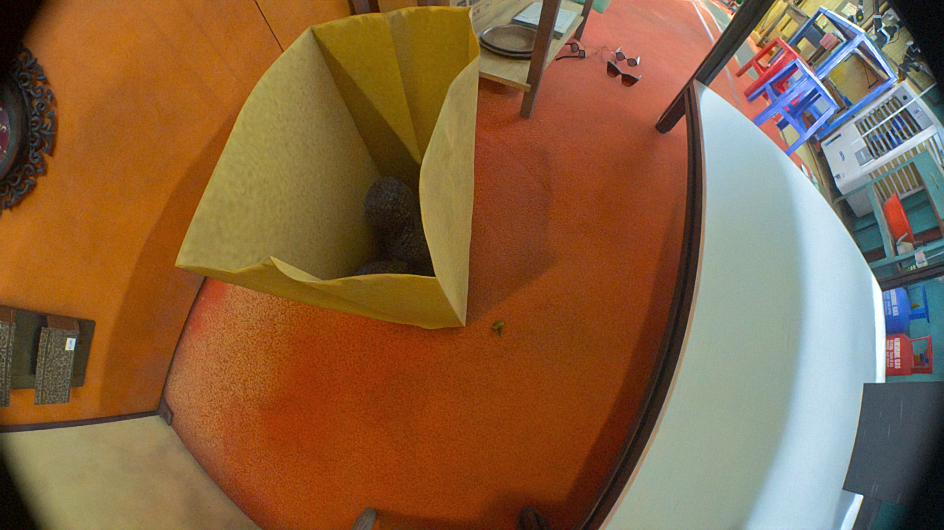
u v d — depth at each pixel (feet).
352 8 1.607
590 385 1.546
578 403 1.514
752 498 0.597
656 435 0.771
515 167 2.001
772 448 0.672
